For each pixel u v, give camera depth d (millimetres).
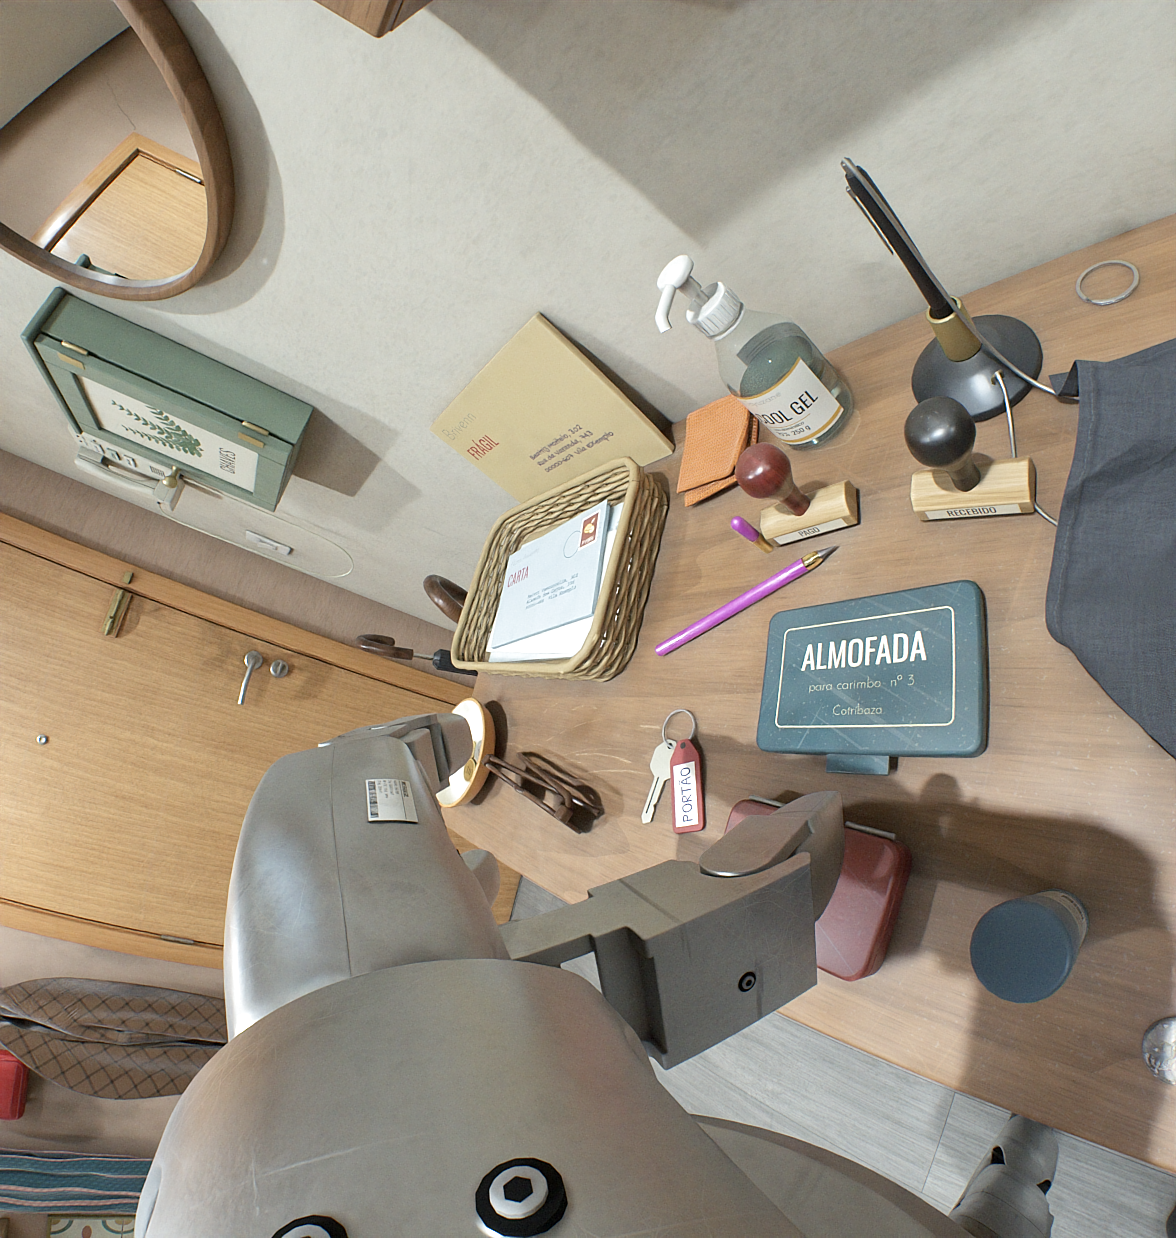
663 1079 1012
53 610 1006
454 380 477
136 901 1062
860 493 277
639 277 319
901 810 205
